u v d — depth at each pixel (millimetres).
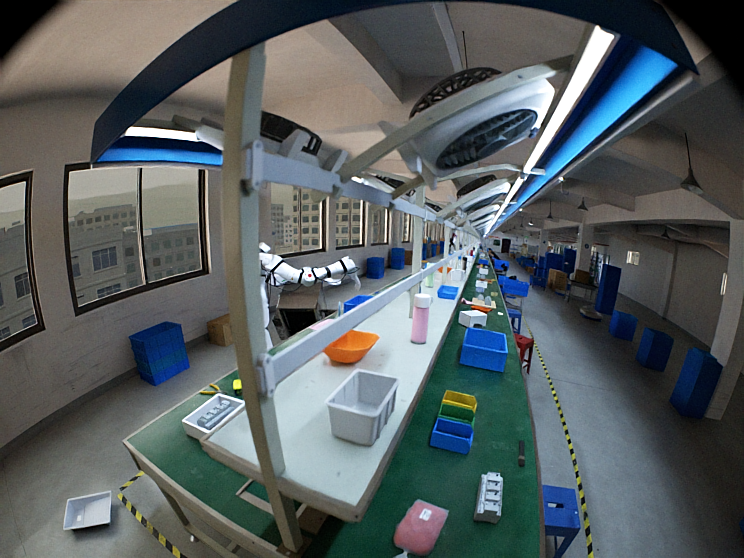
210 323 3882
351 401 787
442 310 1774
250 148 313
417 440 1179
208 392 1442
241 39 220
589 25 106
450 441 1098
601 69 227
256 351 446
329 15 180
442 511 813
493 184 1435
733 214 1026
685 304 6205
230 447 632
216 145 604
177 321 3559
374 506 871
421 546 698
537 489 881
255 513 813
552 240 28485
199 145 817
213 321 3938
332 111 2842
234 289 401
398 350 1182
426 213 1360
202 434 1076
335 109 2818
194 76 273
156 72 282
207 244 3797
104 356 2562
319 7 173
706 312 4855
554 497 1130
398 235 11552
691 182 1194
